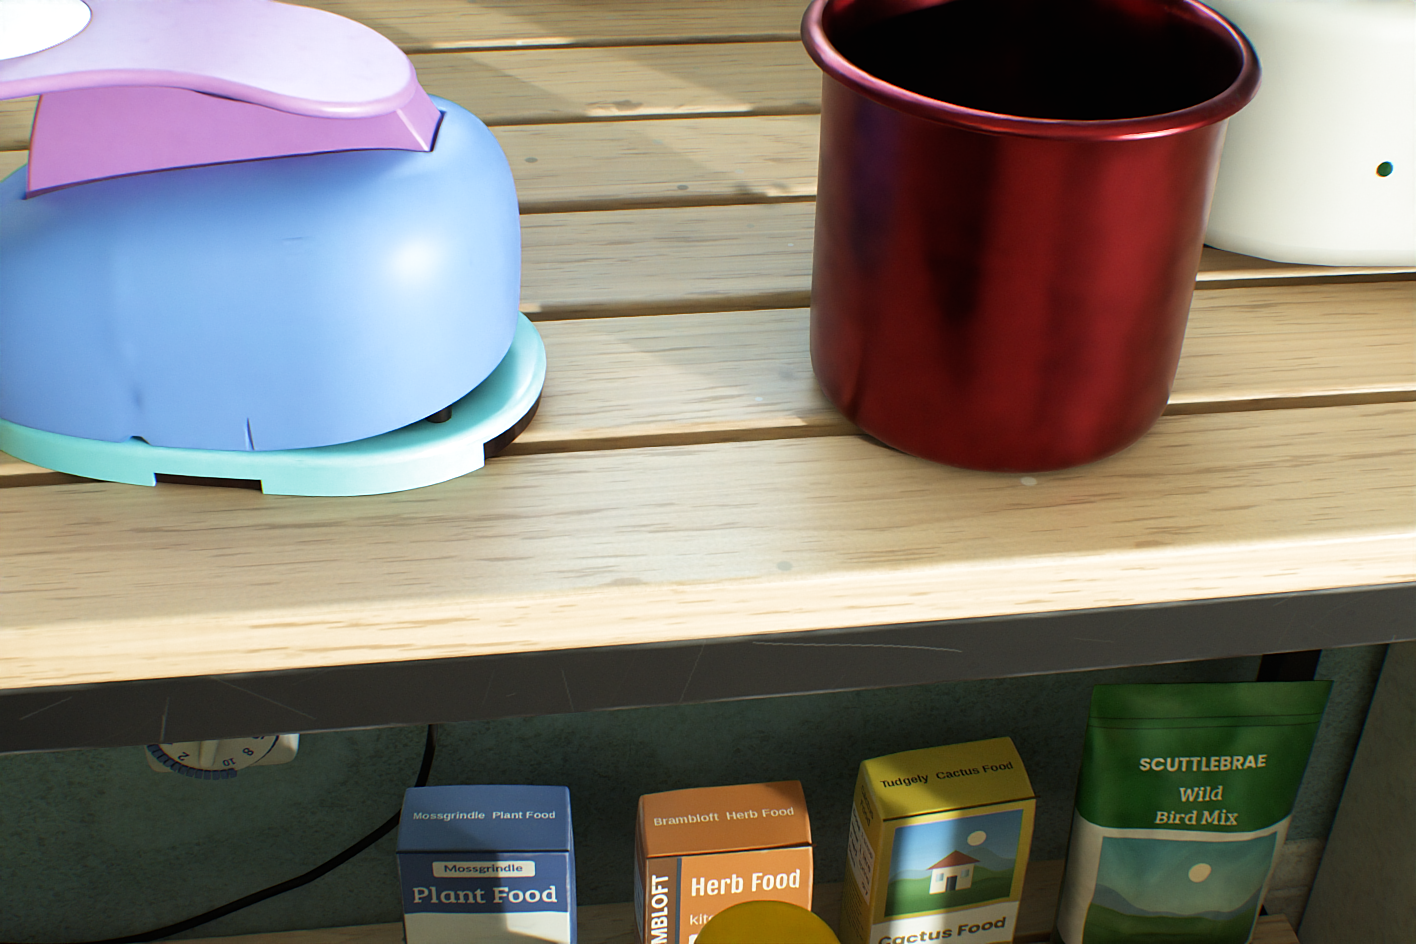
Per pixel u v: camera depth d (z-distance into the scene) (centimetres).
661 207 48.0
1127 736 80.2
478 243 35.7
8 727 34.7
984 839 82.1
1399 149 42.6
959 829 81.4
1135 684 79.0
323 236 34.3
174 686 34.7
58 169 36.0
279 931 96.1
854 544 36.2
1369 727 96.6
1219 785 81.1
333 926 96.5
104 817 89.8
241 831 91.7
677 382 40.7
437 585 34.7
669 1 58.7
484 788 80.4
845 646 36.8
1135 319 36.4
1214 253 46.4
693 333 42.3
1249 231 44.3
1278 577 37.3
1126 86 40.1
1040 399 36.8
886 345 37.2
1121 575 36.6
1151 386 38.0
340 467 36.5
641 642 35.7
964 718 95.0
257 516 36.2
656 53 55.2
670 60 54.9
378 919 96.7
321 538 35.8
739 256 45.3
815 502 37.3
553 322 42.5
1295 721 80.5
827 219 37.7
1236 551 36.7
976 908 84.7
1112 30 39.8
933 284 35.8
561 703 36.5
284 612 34.0
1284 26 41.4
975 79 41.2
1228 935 85.1
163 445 36.3
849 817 97.8
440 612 34.5
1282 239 44.0
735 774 94.7
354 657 34.7
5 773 87.2
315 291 34.4
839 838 98.6
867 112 35.0
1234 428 40.0
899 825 80.3
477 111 51.6
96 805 89.2
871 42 39.4
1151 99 39.7
